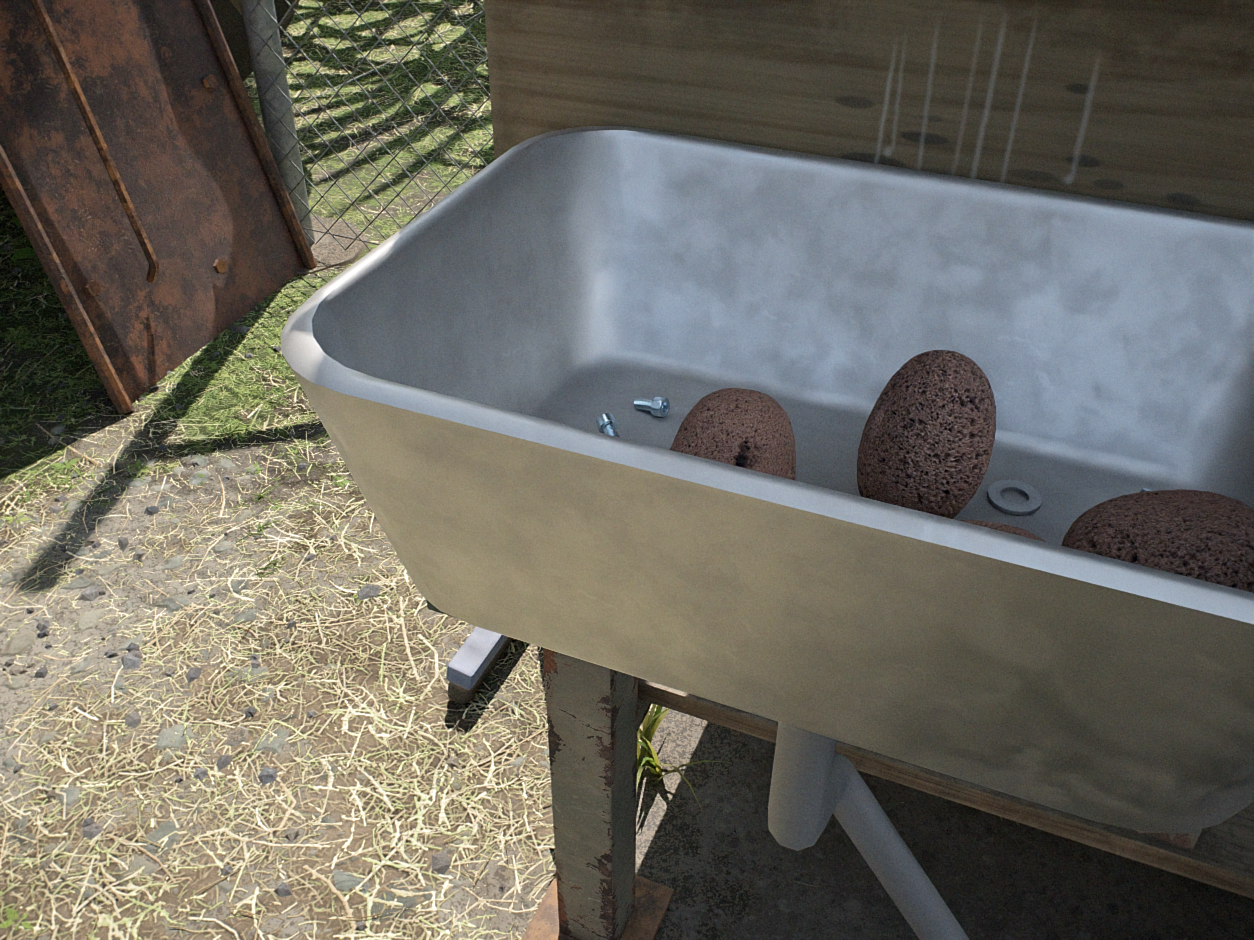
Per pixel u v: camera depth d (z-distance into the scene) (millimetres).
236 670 1428
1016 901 1167
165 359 1985
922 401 465
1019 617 335
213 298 2091
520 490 388
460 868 1202
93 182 1869
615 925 1095
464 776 1298
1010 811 890
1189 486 531
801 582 363
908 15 509
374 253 467
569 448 362
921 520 329
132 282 1928
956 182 530
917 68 520
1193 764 352
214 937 1139
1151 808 378
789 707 420
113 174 1842
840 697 402
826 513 336
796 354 590
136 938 1138
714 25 546
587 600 422
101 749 1328
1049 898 1170
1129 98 493
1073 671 342
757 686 418
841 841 1224
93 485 1733
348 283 448
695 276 595
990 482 538
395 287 473
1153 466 541
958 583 334
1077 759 373
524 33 587
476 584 445
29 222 1728
